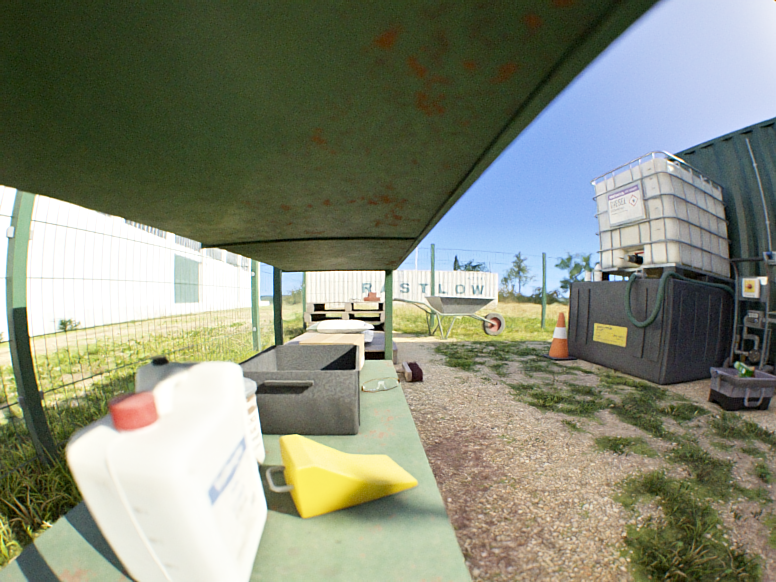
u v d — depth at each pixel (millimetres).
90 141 138
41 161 124
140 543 172
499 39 98
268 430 652
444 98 168
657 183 1489
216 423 253
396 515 394
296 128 209
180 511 173
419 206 454
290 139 228
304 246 801
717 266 1559
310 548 317
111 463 162
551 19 71
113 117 122
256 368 824
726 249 1540
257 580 249
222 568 196
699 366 1509
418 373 1824
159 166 228
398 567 289
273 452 574
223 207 404
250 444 350
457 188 361
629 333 1833
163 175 251
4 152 78
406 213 497
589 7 53
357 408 667
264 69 125
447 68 133
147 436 191
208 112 160
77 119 102
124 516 166
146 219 390
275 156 260
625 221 1925
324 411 656
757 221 1193
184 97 133
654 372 1575
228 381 301
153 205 336
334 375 645
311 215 498
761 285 1054
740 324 1390
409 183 355
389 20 91
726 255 1550
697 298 1407
